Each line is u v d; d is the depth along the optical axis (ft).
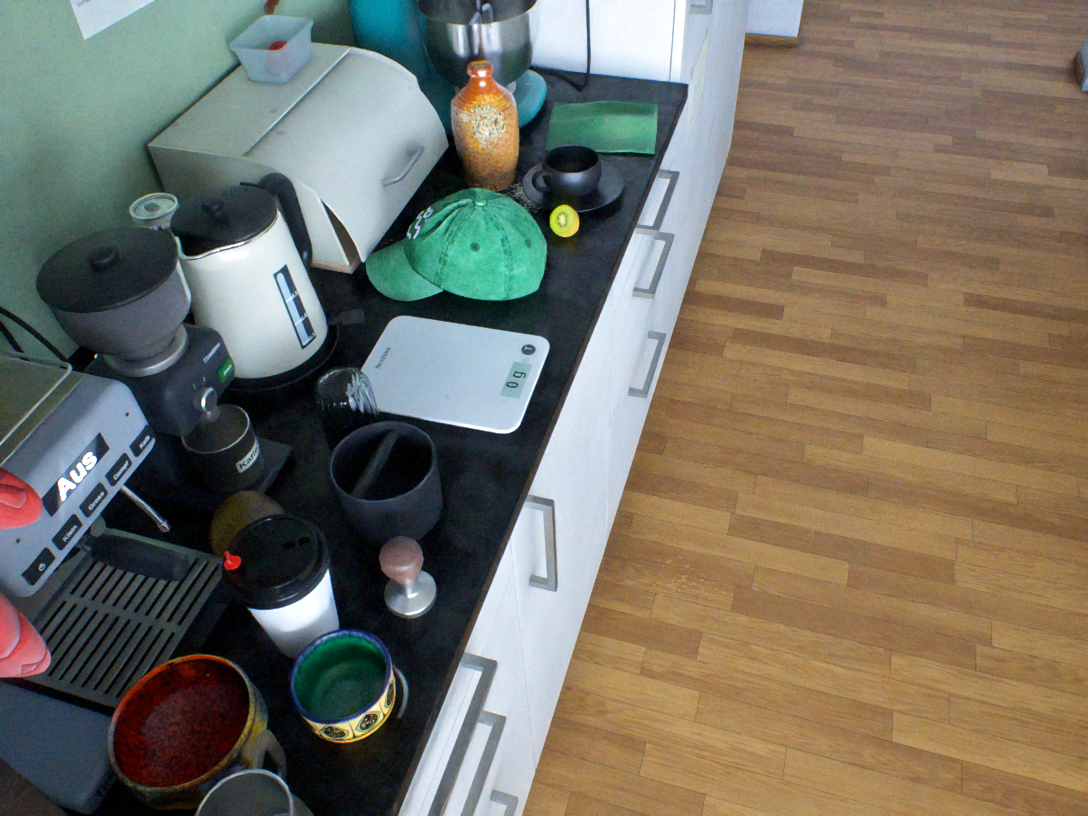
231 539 2.845
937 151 10.256
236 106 4.189
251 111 4.150
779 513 6.756
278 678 2.752
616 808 5.292
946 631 6.023
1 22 3.207
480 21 4.871
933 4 13.069
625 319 5.126
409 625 2.866
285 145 3.995
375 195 4.191
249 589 2.456
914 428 7.307
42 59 3.405
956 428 7.292
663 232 5.574
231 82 4.365
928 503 6.773
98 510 2.304
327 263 4.152
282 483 3.297
